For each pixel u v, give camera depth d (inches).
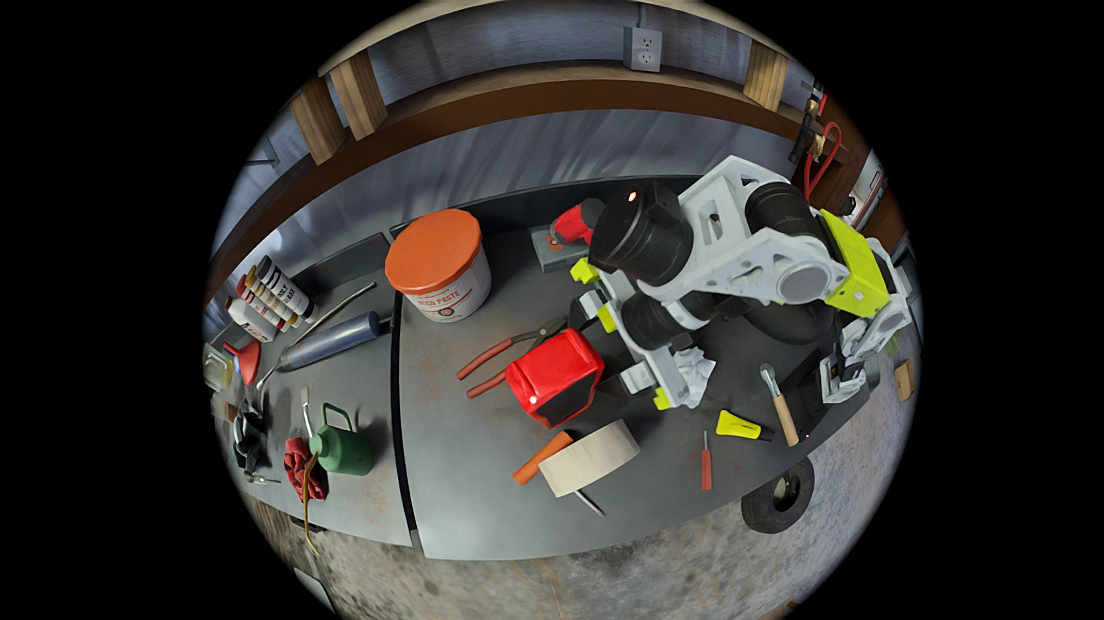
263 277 13.67
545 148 25.38
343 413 16.29
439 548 13.65
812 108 10.49
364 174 21.56
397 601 32.88
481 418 17.44
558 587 37.60
